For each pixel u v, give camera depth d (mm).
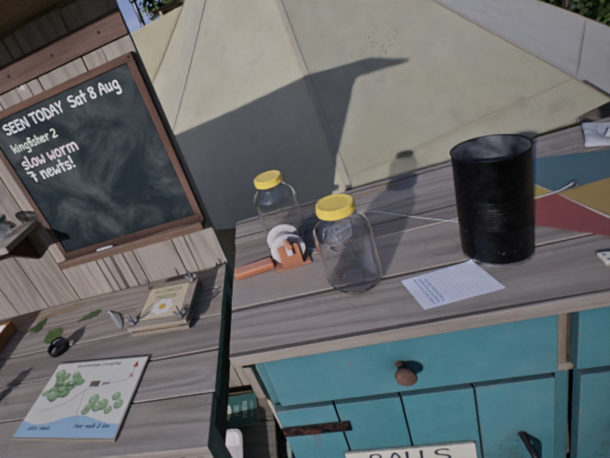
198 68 2518
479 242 598
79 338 1096
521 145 559
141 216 1102
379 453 732
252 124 2143
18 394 975
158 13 6866
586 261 547
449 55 1914
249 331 688
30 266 1280
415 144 1738
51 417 848
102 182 1067
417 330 565
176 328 944
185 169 1032
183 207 1068
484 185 546
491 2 2303
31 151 1052
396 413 681
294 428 738
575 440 658
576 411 628
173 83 2826
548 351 573
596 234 581
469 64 1867
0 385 1041
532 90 1743
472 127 1728
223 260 1157
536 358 583
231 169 2127
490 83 1802
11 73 966
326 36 2114
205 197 2173
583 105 1673
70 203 1116
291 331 649
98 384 884
